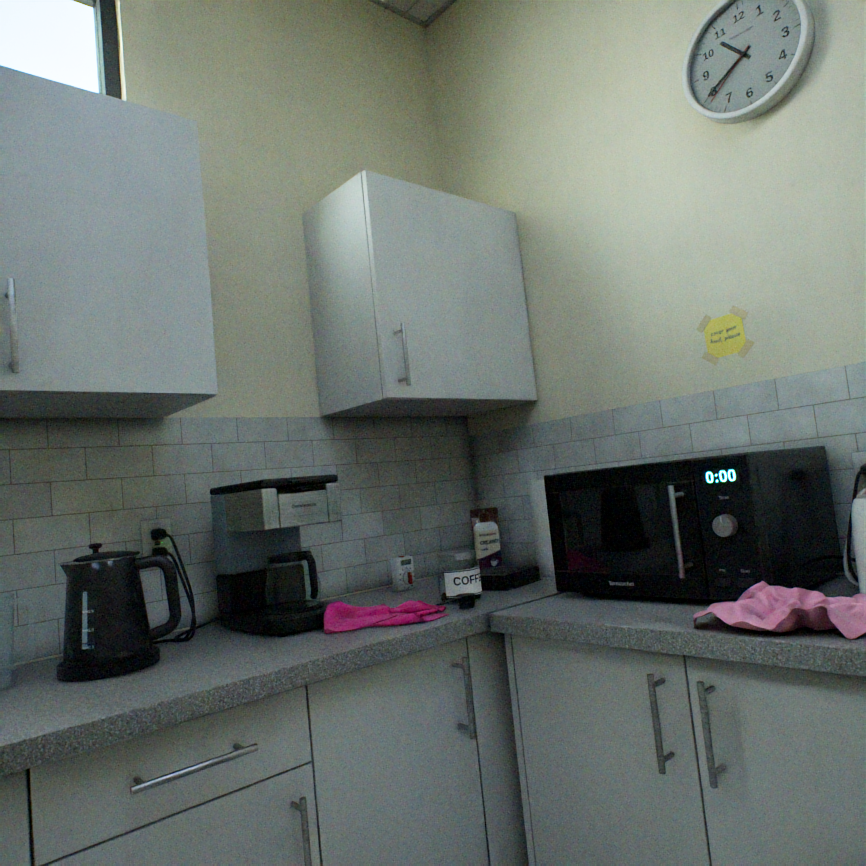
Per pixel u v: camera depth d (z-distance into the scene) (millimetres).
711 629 1142
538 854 1450
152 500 1675
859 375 1489
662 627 1193
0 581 1450
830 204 1525
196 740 1107
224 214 1903
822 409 1546
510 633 1441
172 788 1074
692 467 1350
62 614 1517
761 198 1638
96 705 1058
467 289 2021
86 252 1331
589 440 2026
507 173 2247
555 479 1598
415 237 1910
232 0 2008
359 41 2313
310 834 1215
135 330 1374
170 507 1702
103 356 1327
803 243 1570
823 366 1544
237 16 2012
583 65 2012
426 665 1431
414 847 1354
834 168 1518
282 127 2066
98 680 1229
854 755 991
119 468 1635
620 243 1933
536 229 2161
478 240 2080
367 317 1827
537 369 2172
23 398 1295
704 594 1330
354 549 2039
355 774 1289
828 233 1530
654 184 1849
